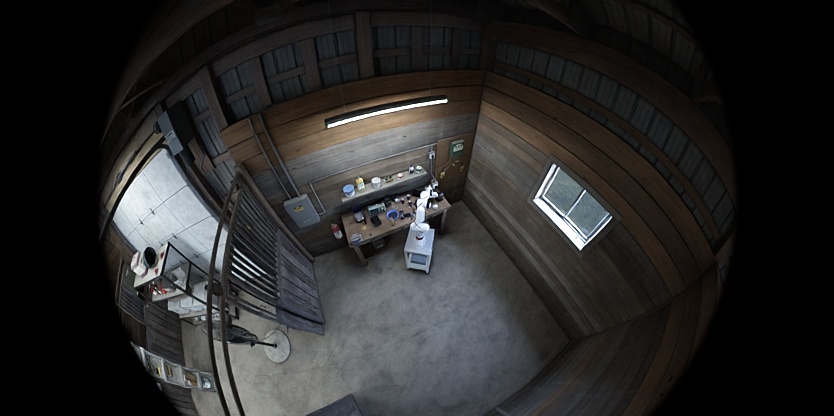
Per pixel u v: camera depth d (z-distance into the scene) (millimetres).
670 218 660
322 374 1854
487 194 3392
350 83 1764
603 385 553
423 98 1750
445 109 2537
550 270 2370
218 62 910
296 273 2365
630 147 992
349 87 1788
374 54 1791
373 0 1156
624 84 822
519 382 1718
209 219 1685
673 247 606
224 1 176
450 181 3689
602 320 1449
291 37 1223
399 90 2071
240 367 1481
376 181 2658
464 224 3871
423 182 3352
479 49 2251
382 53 1820
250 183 1756
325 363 1995
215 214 1684
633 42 561
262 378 1504
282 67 1429
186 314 1374
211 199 1619
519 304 2650
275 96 1589
